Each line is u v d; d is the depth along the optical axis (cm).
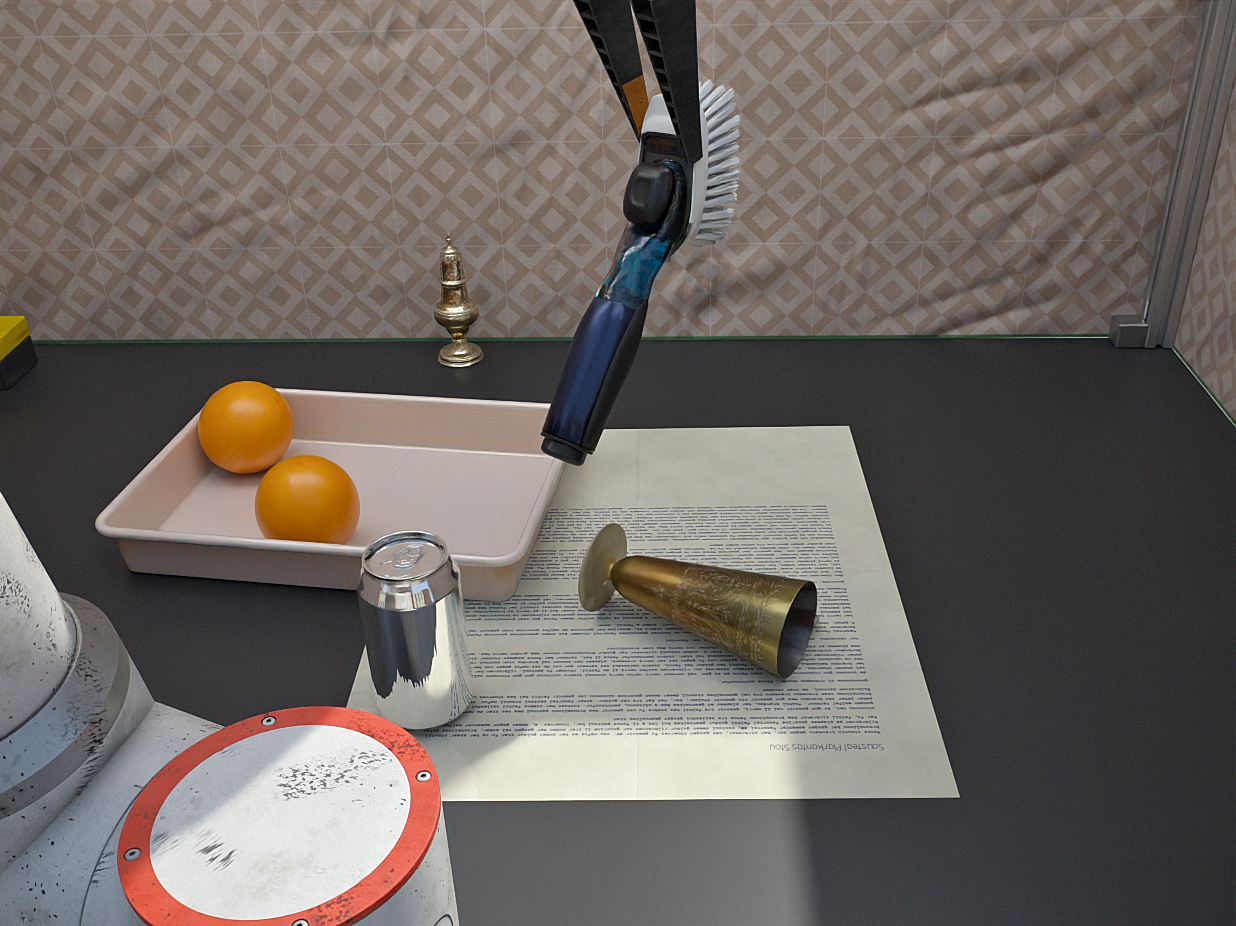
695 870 69.9
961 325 129.5
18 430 117.6
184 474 105.7
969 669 84.3
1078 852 70.4
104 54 118.4
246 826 44.3
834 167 121.3
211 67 118.6
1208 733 78.4
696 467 108.5
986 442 111.1
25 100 121.0
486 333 132.2
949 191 122.1
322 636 89.2
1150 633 87.2
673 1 68.7
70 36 117.6
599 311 77.5
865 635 87.7
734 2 113.6
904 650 86.2
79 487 108.2
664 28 69.5
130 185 125.1
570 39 115.9
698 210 78.6
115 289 131.2
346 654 87.4
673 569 85.7
